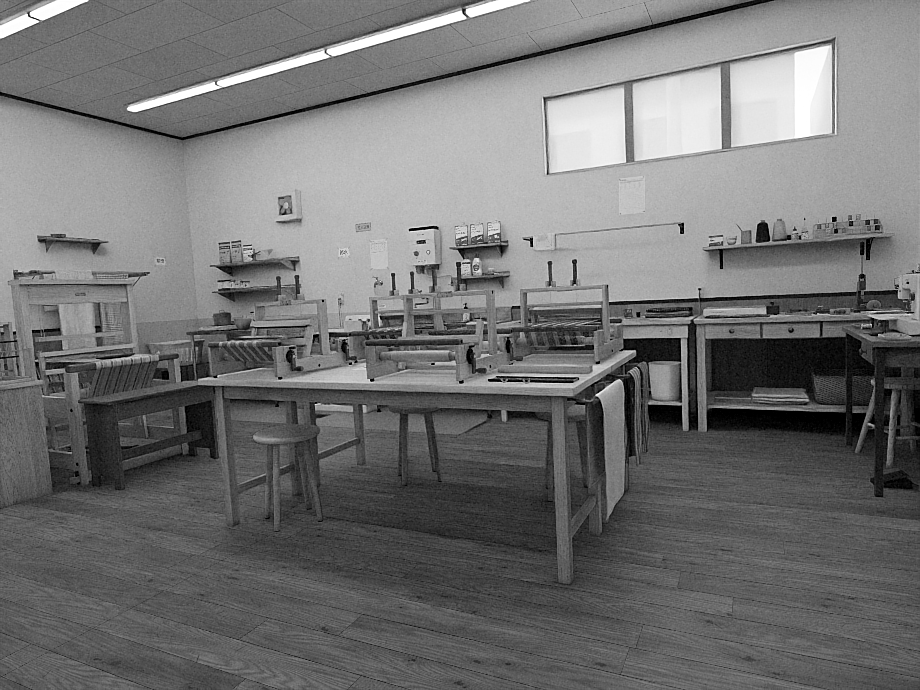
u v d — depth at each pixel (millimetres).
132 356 4040
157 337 6807
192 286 7238
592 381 2219
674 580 2104
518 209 5347
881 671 1566
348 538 2626
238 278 6942
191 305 7223
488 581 2167
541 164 5214
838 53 4186
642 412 2788
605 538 2487
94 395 3831
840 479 3061
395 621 1930
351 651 1777
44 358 3825
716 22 4510
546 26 4634
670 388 4329
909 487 2871
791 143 4370
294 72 5294
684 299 4794
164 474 3806
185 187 7162
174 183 7026
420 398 2322
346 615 1982
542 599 2021
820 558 2212
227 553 2532
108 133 6311
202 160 7015
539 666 1660
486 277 5461
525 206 5316
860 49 4135
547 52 5085
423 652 1754
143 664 1765
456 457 3853
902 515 2566
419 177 5760
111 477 3537
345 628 1904
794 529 2480
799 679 1551
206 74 5237
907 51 4022
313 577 2270
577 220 5122
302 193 6407
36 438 3454
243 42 4641
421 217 5793
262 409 6010
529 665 1667
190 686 1651
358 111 5994
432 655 1737
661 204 4808
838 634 1737
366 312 6188
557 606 1971
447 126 5577
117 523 2962
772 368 4567
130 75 5173
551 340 2684
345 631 1887
